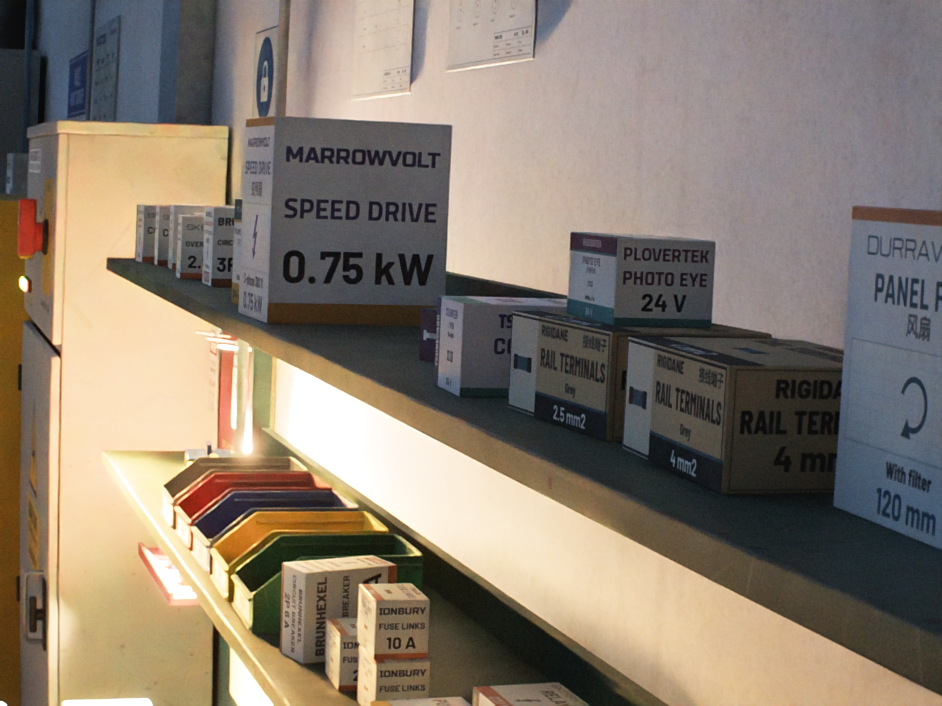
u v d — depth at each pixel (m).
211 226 2.143
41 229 3.454
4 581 4.433
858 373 0.775
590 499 0.849
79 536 3.369
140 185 3.339
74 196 3.304
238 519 1.941
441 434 1.076
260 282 1.670
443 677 1.583
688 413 0.859
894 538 0.725
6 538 4.425
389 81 2.333
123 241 3.340
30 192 3.951
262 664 1.596
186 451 2.612
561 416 1.030
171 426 3.403
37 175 3.765
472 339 1.148
